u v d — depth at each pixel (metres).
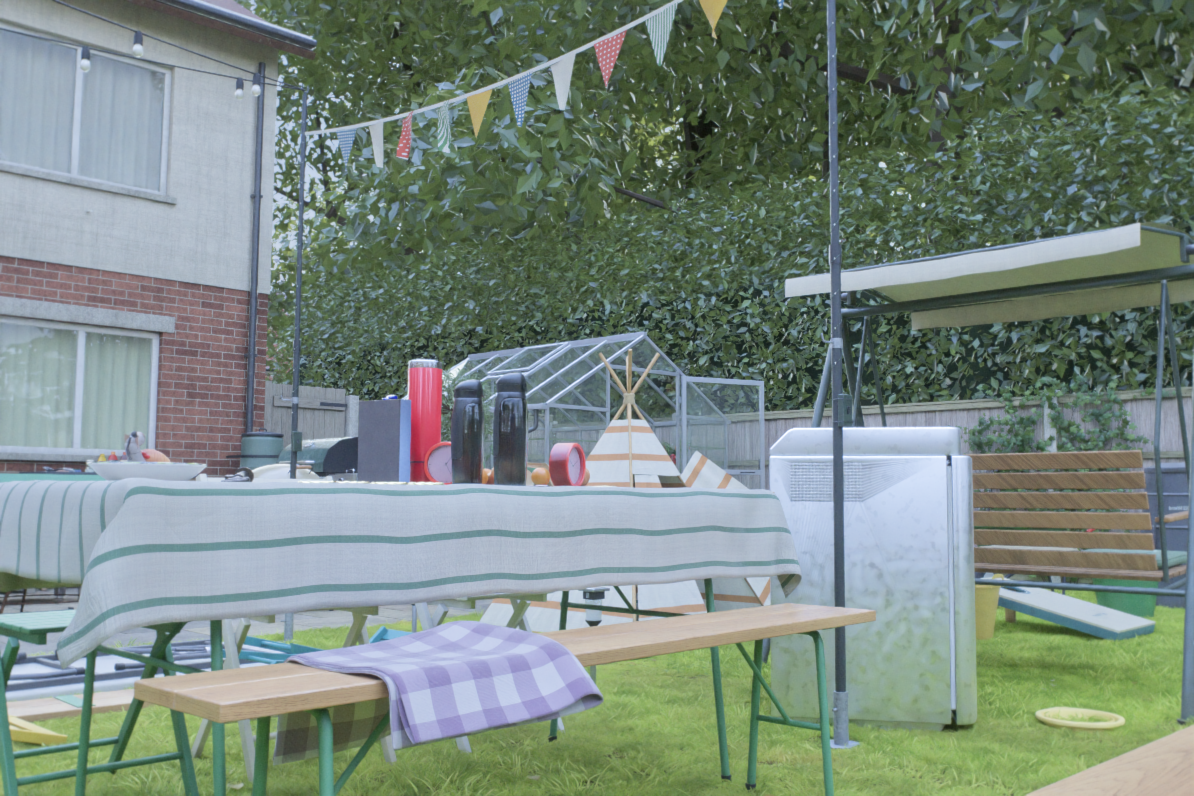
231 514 1.918
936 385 10.465
